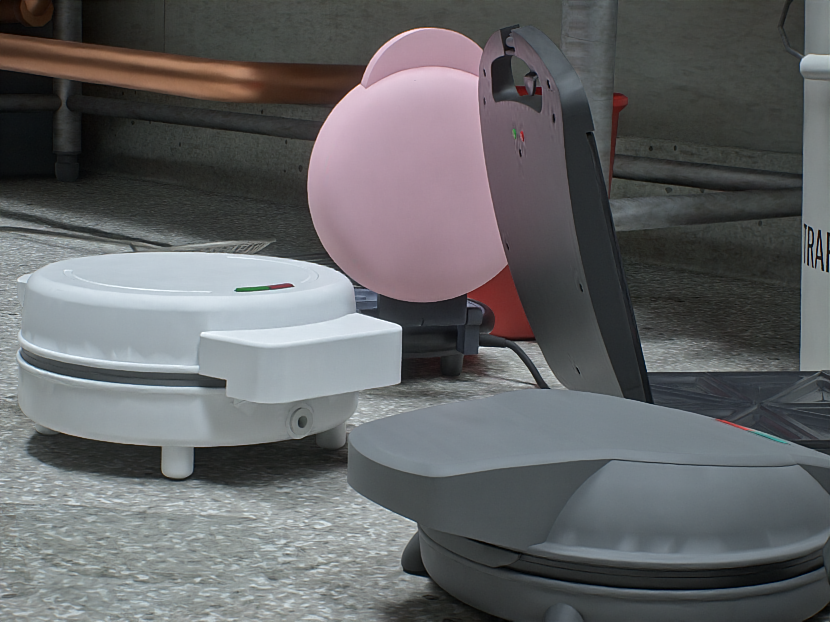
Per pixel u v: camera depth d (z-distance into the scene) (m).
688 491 0.756
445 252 1.243
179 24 2.629
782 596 0.765
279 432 1.022
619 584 0.750
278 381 0.970
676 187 1.943
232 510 0.961
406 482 0.753
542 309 1.123
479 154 1.238
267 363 0.967
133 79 1.851
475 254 1.253
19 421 1.145
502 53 1.072
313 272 1.111
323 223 1.232
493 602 0.775
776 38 1.844
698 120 1.928
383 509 0.973
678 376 1.204
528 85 1.060
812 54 1.247
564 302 1.052
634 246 1.995
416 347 1.296
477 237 1.249
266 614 0.799
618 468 0.760
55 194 2.465
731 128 1.896
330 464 1.065
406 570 0.869
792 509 0.776
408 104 1.220
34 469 1.031
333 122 1.227
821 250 1.283
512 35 1.038
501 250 1.262
